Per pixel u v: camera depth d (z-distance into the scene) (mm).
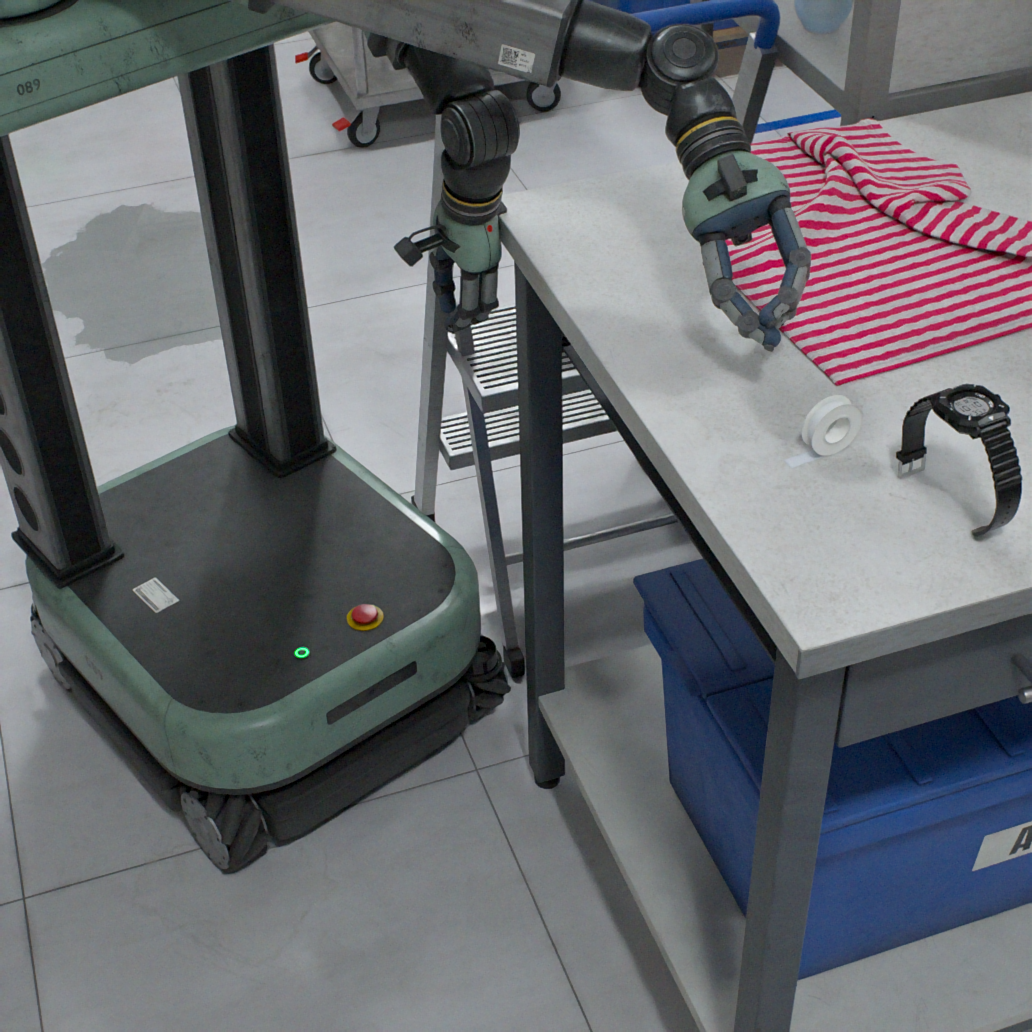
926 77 1789
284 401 2231
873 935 1702
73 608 2094
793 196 1619
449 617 2066
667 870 1833
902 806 1502
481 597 2469
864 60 1741
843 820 1485
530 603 1956
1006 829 1636
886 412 1341
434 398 2303
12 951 1998
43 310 1904
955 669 1255
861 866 1584
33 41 1447
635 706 2029
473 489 2671
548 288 1508
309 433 2293
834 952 1698
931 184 1615
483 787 2180
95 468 2743
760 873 1386
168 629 2055
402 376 2927
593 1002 1921
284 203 2060
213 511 2234
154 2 1507
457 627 2076
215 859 2069
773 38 1913
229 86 1920
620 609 2440
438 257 1674
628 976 1947
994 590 1172
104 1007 1934
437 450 2422
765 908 1396
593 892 2043
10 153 1779
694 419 1341
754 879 1405
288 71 3933
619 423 1608
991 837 1637
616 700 2038
